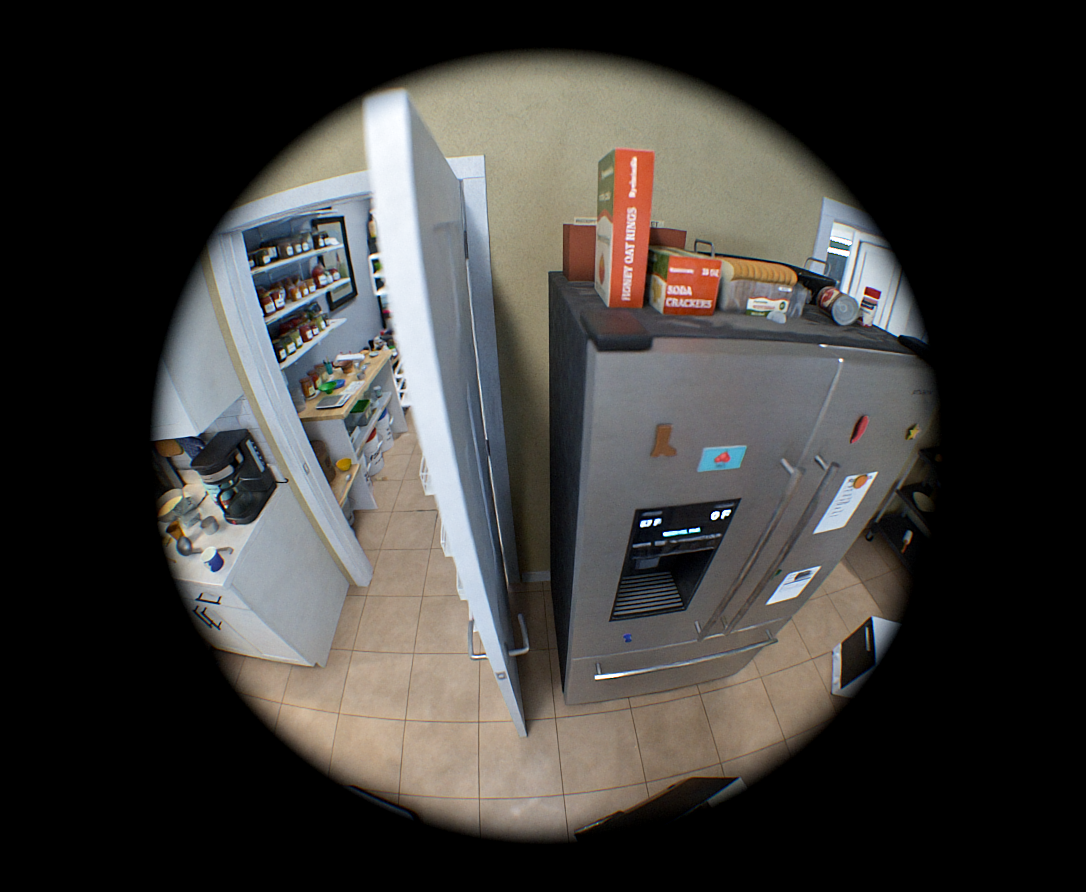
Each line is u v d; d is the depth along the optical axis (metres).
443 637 1.820
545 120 0.840
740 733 1.320
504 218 1.011
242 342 1.108
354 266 3.153
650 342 0.478
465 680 1.625
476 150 0.878
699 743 1.315
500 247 1.064
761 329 0.600
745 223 1.046
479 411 1.271
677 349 0.499
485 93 0.774
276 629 1.288
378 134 0.213
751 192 0.979
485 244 1.041
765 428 0.581
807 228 1.046
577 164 0.927
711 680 1.572
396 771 1.213
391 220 0.258
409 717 1.442
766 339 0.565
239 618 1.217
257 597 1.206
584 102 0.810
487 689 1.591
